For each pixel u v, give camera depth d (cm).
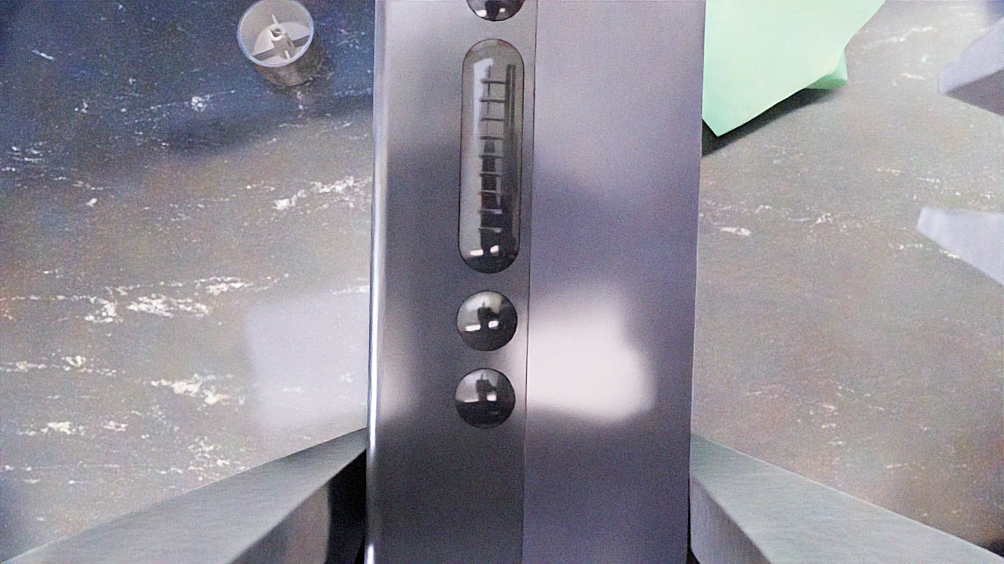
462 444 8.7
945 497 41.8
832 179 45.2
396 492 8.7
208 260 44.9
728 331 43.6
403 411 8.7
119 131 46.4
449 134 8.6
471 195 8.6
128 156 46.1
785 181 45.2
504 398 8.7
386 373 8.7
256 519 7.6
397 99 8.6
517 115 8.6
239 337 44.0
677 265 8.7
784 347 43.4
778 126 45.8
